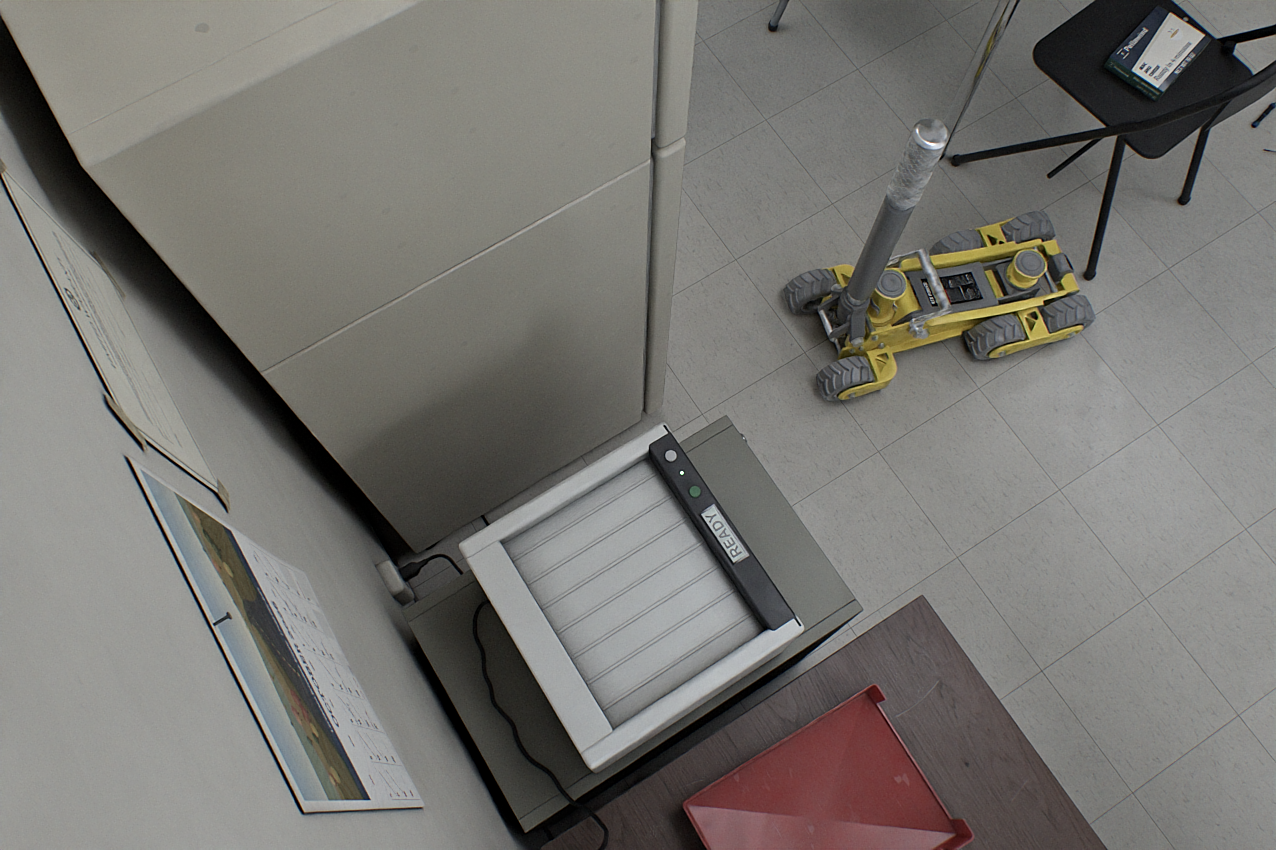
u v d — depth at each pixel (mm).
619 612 1564
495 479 2356
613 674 1535
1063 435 2617
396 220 1312
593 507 1616
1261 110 2918
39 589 495
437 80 1137
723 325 2721
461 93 1177
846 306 2460
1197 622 2465
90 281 987
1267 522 2541
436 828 1099
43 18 1020
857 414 2639
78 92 992
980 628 2465
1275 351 2685
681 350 2699
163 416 957
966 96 2612
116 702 506
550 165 1403
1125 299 2735
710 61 2986
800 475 2589
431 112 1176
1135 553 2519
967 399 2650
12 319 695
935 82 2957
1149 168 2861
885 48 2995
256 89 1005
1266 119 2908
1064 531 2538
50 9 1023
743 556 1557
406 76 1105
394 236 1339
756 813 1640
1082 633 2459
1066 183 2848
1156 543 2527
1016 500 2564
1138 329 2708
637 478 1631
